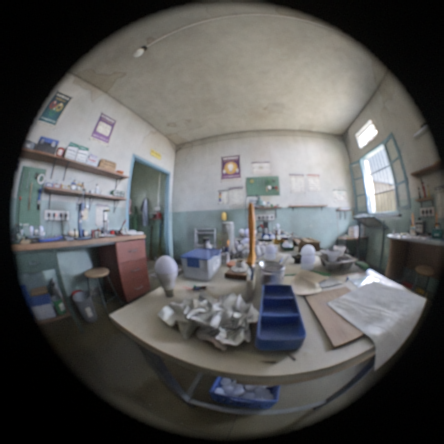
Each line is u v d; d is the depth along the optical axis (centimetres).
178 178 288.0
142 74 76.0
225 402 21.5
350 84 62.8
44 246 24.6
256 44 54.0
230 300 22.8
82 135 71.7
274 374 8.4
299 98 137.5
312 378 10.3
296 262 53.2
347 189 202.6
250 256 31.1
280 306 24.3
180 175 286.9
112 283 107.0
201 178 274.2
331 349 9.3
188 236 279.8
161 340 14.2
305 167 225.2
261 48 59.5
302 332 13.7
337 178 208.3
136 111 145.6
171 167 282.7
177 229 286.5
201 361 11.3
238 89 137.6
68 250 71.4
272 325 18.6
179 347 13.5
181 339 15.4
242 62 86.2
